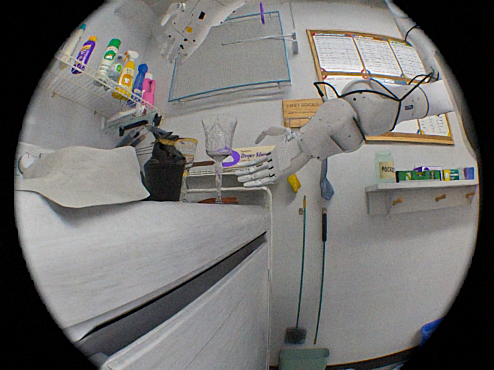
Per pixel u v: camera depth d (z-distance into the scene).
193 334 0.153
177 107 1.003
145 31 1.067
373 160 0.756
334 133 0.344
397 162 0.726
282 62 0.885
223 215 0.289
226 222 0.275
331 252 0.772
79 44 0.595
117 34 0.843
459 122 0.211
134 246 0.111
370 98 0.306
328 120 0.346
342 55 0.804
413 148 0.706
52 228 0.063
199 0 0.201
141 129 0.976
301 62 0.862
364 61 0.774
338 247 0.766
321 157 0.403
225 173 0.797
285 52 0.811
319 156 0.400
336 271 0.758
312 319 0.758
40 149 0.403
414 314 0.620
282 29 0.825
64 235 0.067
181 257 0.161
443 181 0.530
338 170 0.792
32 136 0.470
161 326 0.127
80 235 0.077
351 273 0.741
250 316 0.351
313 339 0.743
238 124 0.910
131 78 0.797
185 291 0.241
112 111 0.964
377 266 0.713
